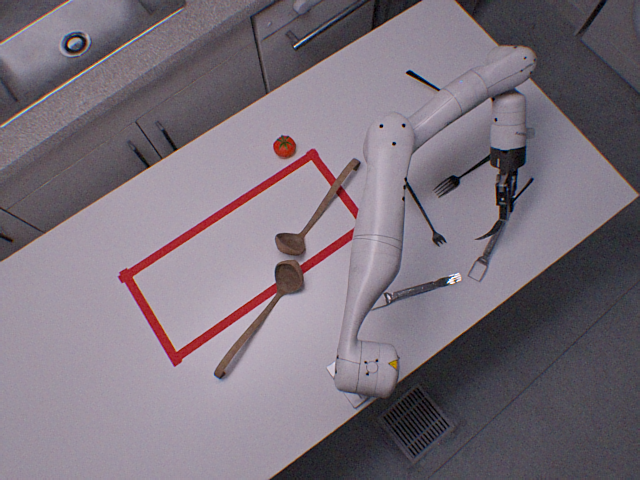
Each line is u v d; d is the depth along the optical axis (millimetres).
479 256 1229
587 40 2199
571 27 2267
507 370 1850
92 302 1202
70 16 1408
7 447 1111
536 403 1817
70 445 1113
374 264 865
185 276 1219
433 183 1283
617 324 1894
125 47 1177
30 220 1357
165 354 1168
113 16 1406
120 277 1219
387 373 825
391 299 1186
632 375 1841
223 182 1286
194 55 1282
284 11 1355
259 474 1096
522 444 1778
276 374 1155
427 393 1830
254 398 1140
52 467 1100
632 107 2152
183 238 1245
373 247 871
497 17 2282
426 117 990
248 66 1472
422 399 1825
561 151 1306
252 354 1167
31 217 1350
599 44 2161
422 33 1409
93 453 1108
